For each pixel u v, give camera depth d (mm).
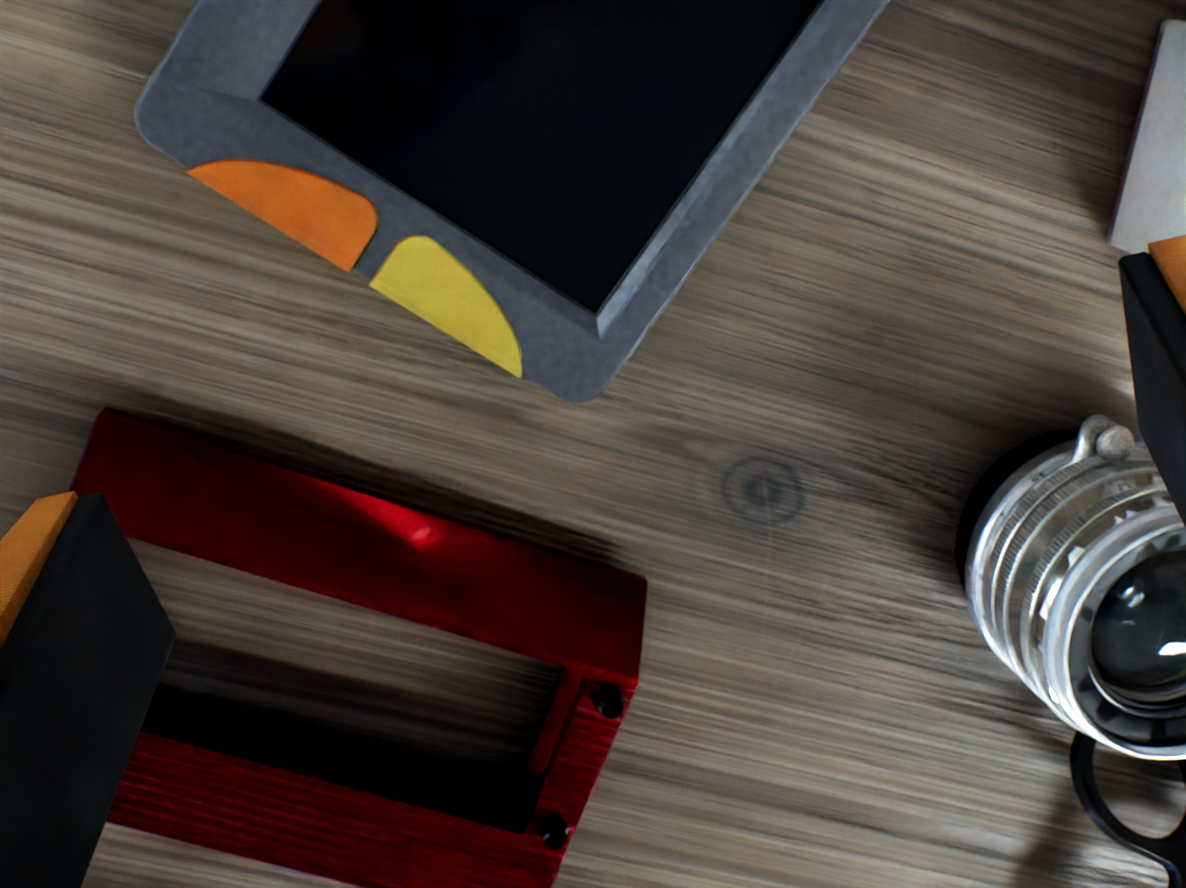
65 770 103
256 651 298
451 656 304
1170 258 102
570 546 301
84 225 272
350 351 284
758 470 302
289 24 251
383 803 285
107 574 114
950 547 312
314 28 252
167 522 267
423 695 305
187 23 248
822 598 311
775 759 320
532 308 270
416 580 278
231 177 257
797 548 307
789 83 258
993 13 283
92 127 268
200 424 284
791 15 257
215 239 276
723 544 305
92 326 277
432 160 262
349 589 272
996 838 332
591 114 261
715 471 301
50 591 107
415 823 287
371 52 254
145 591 120
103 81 266
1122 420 309
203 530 268
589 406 293
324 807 284
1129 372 306
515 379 290
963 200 292
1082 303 301
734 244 288
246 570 268
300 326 282
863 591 312
